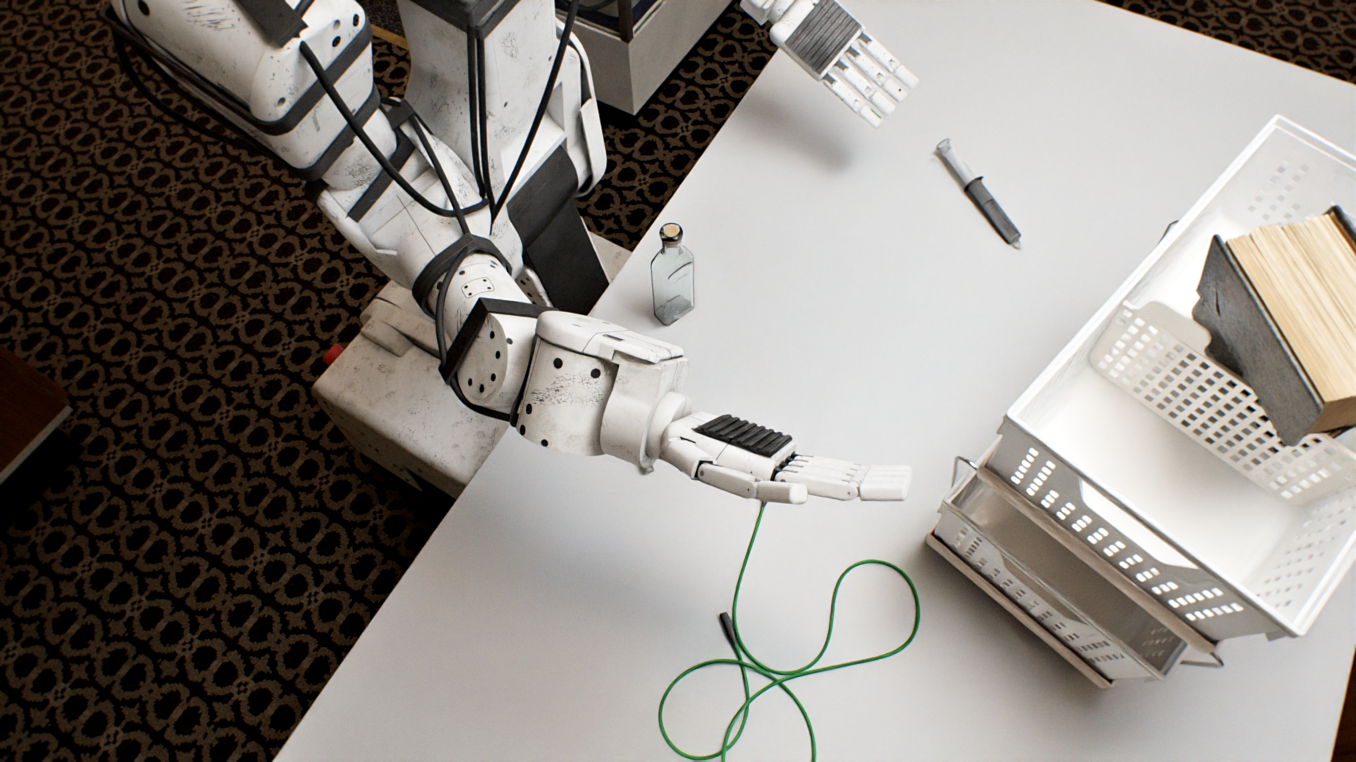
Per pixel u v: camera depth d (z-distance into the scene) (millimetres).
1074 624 758
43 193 2125
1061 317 1004
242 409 1818
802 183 1110
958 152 1124
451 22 719
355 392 1389
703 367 993
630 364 612
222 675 1566
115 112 2244
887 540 891
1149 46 1200
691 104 2163
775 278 1045
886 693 822
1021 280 1030
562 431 633
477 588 886
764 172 1121
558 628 864
